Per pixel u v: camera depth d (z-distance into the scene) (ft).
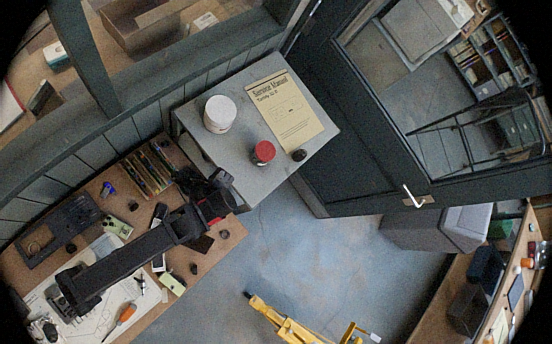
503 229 8.117
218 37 2.609
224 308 5.461
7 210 1.904
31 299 2.204
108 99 1.826
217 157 2.782
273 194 6.361
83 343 2.316
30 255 2.292
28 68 2.412
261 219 6.132
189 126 2.737
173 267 2.797
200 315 5.262
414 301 7.332
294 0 2.543
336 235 6.779
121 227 2.583
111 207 2.683
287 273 6.111
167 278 2.623
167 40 3.067
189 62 2.445
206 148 2.758
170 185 2.949
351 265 6.773
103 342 2.392
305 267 6.301
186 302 5.218
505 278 5.268
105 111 1.928
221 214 1.833
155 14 2.219
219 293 5.486
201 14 3.303
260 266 5.914
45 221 2.377
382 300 6.926
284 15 2.770
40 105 2.367
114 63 2.788
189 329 5.130
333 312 6.340
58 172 2.169
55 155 1.890
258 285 5.815
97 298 1.454
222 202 1.787
